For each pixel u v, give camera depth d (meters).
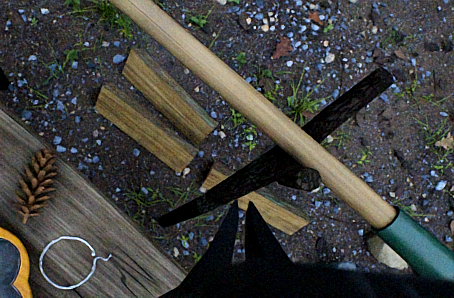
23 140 0.580
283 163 0.337
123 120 1.259
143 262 0.577
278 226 1.307
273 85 1.401
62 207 0.572
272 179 0.414
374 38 1.530
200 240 1.266
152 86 1.274
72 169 0.584
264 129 0.348
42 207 0.568
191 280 0.133
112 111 1.256
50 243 0.559
